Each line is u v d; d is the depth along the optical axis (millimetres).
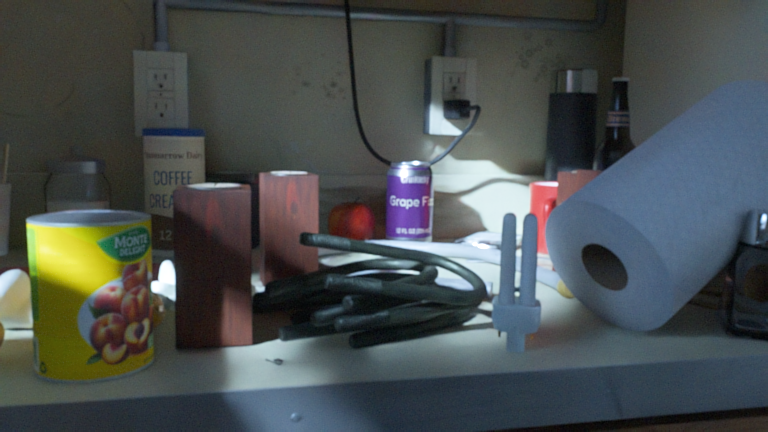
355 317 478
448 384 442
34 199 909
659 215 497
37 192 909
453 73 992
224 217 482
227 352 484
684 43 903
